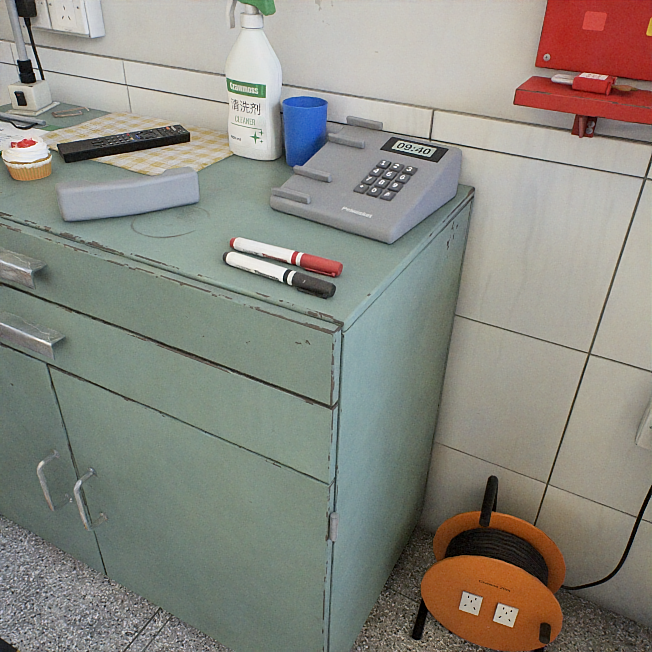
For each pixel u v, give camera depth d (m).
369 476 0.878
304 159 0.976
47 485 1.046
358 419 0.757
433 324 0.955
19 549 1.324
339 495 0.777
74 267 0.770
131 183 0.798
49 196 0.870
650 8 0.736
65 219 0.795
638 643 1.188
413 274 0.786
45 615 1.204
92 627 1.187
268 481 0.793
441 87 0.913
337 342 0.628
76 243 0.762
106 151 1.001
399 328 0.800
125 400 0.863
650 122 0.717
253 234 0.787
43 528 1.242
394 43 0.915
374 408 0.804
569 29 0.786
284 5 0.967
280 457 0.756
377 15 0.907
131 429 0.893
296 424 0.712
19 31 1.149
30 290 0.843
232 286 0.680
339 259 0.737
